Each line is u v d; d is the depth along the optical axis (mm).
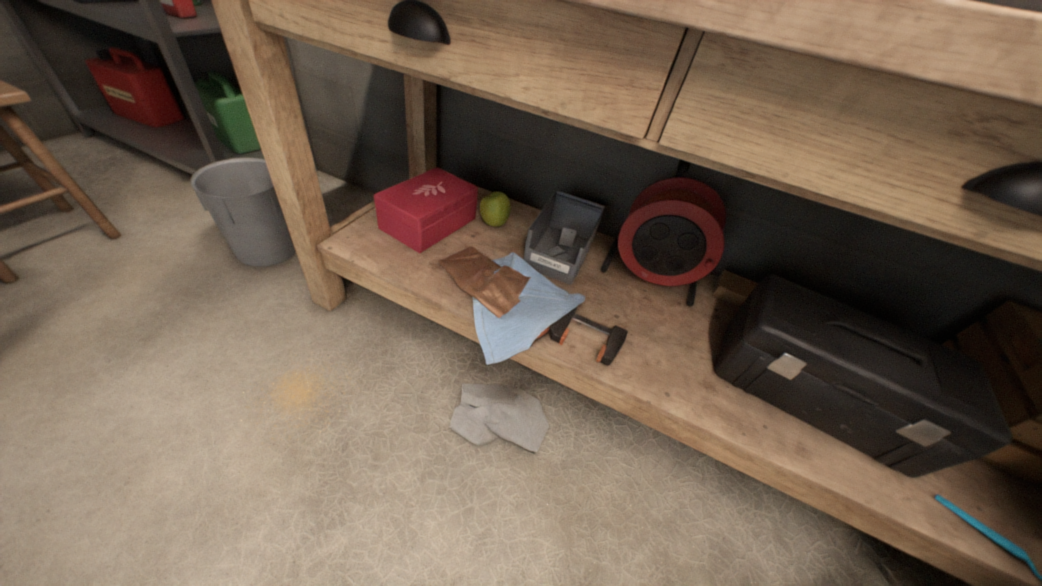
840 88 366
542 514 817
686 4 338
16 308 1008
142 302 1074
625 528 819
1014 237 374
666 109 454
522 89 502
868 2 291
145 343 984
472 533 775
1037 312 809
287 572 693
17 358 912
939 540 645
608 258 1067
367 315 1146
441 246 1037
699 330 933
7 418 815
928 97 344
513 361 1095
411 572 717
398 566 721
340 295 1147
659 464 931
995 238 381
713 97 415
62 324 992
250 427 868
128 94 1507
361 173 1590
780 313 736
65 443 796
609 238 1173
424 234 976
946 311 945
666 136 459
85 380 895
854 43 307
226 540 715
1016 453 722
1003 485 735
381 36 547
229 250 1268
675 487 896
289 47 1367
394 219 985
